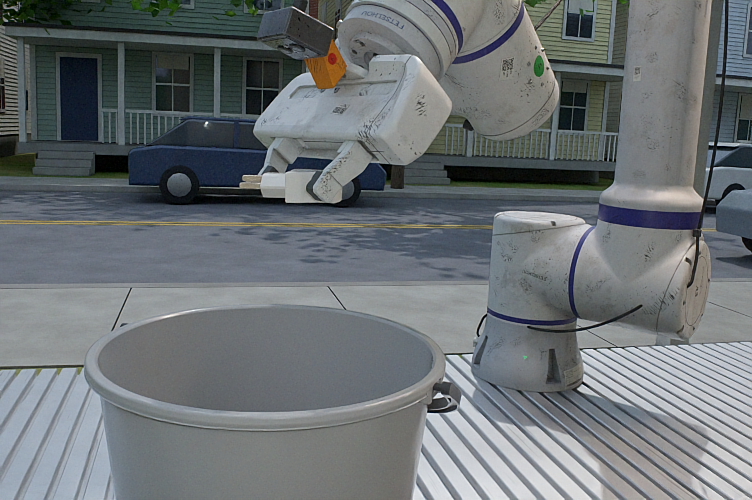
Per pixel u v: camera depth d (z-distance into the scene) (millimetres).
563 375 1173
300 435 438
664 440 991
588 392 1173
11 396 1042
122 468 482
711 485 865
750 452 971
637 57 1023
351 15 573
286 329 688
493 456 923
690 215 1019
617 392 1181
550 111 711
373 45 573
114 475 502
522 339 1177
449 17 571
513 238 1166
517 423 1038
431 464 916
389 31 555
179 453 443
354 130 515
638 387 1206
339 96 570
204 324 662
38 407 1029
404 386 623
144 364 610
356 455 461
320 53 534
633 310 1043
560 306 1144
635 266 1036
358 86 560
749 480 887
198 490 447
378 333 655
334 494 460
